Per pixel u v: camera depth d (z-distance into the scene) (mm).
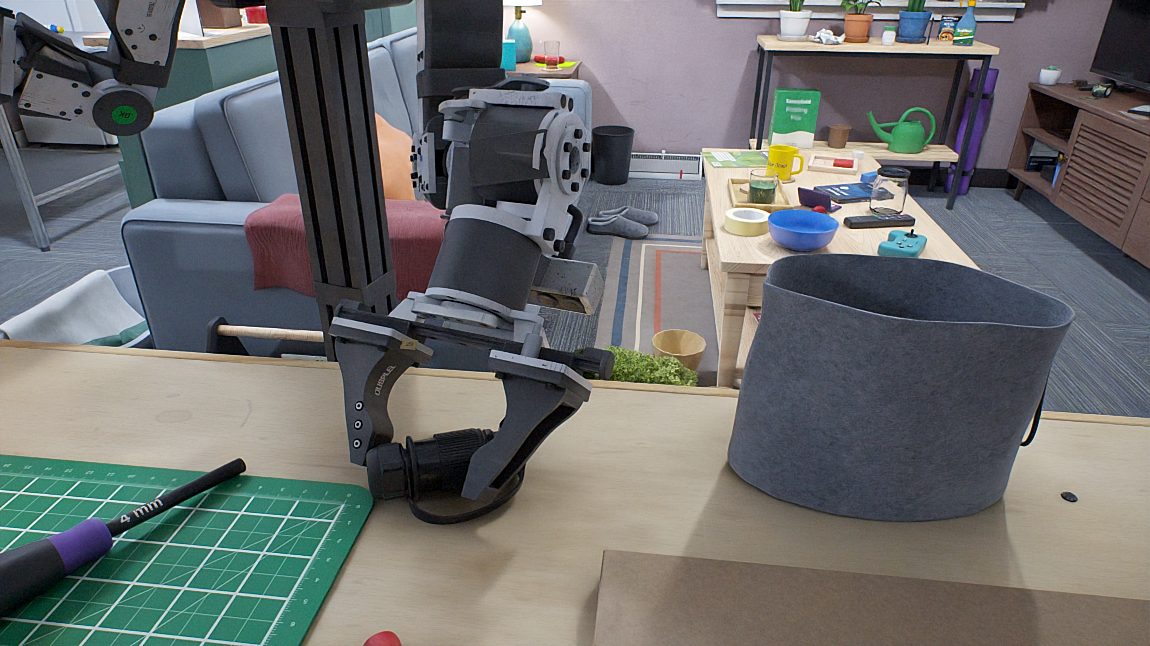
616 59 3787
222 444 439
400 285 1539
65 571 336
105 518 379
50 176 3917
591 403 481
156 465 421
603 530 377
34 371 512
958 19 3331
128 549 360
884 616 307
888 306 413
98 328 2067
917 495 374
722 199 2153
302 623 321
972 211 3500
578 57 3805
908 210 2074
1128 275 2826
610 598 315
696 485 408
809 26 3609
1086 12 3443
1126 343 2340
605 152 3754
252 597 334
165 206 1636
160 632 317
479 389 495
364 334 403
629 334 2367
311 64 665
